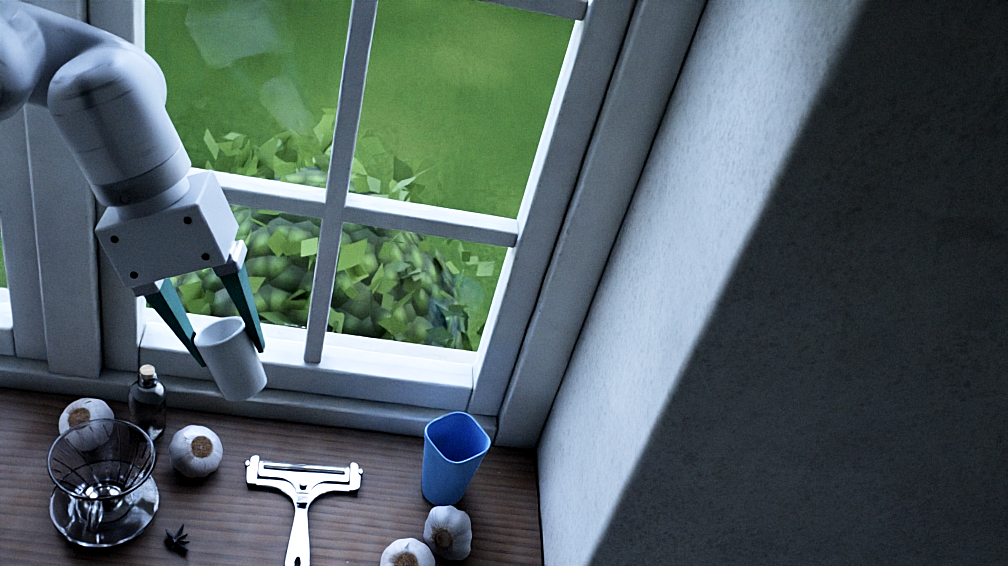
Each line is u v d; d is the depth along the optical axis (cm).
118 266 82.9
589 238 106.0
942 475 93.0
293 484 115.0
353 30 92.0
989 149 68.7
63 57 80.7
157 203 80.4
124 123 76.0
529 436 126.9
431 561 108.6
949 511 96.9
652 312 91.8
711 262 79.6
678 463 89.9
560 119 98.3
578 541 104.5
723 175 79.7
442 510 111.7
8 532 103.6
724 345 80.2
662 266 90.9
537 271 111.1
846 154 68.4
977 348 81.8
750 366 81.9
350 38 92.5
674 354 84.7
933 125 67.2
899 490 94.2
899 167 69.3
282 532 111.2
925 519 97.6
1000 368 83.6
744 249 74.4
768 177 71.3
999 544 101.3
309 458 119.2
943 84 65.1
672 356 85.1
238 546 108.7
